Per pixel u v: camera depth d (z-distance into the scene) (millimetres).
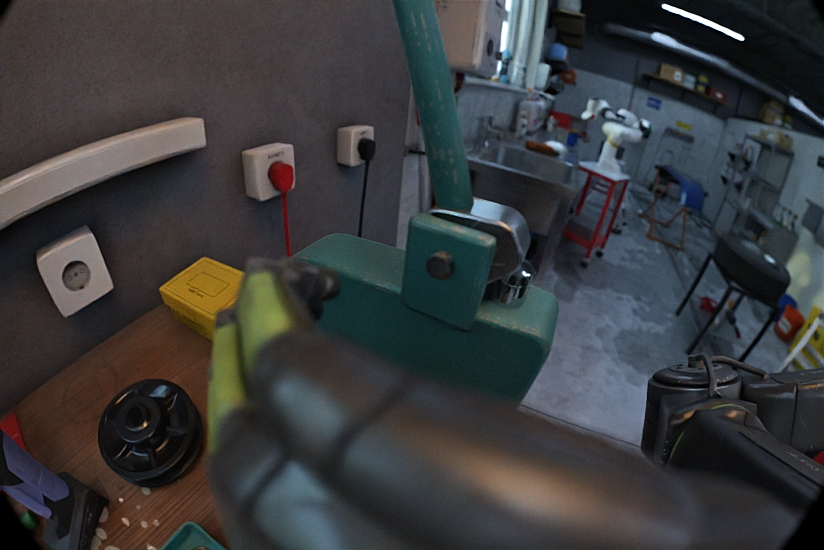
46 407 202
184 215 413
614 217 2480
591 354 1664
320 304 128
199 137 345
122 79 253
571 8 2748
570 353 1668
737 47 3364
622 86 5105
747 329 1879
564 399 1394
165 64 297
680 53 3834
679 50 3789
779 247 2171
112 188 294
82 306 257
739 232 3210
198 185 419
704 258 3041
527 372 147
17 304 191
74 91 203
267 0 382
